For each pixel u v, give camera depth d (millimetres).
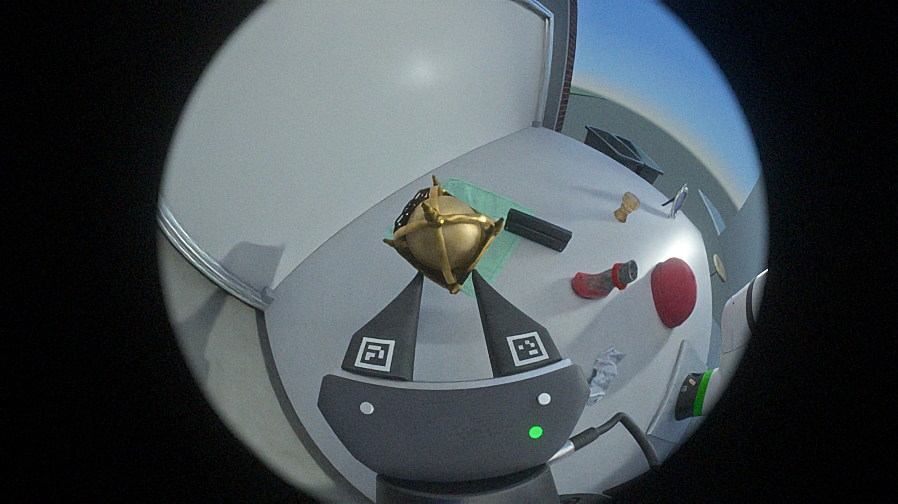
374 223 445
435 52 301
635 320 234
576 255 356
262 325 265
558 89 946
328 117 250
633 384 144
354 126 311
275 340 218
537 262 354
